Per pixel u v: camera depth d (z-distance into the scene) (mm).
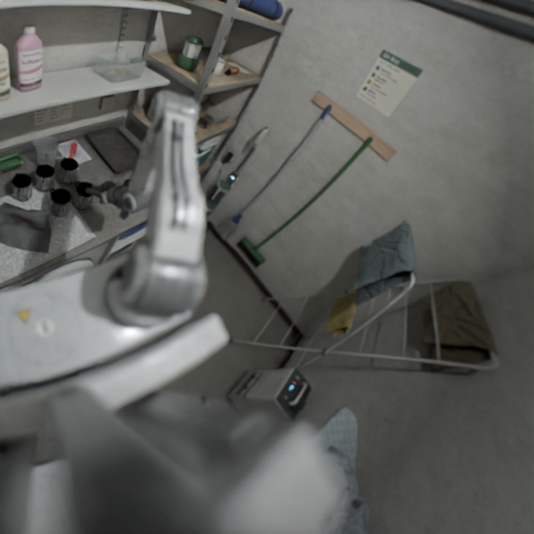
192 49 935
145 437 60
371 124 615
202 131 1294
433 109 331
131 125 1529
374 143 608
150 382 217
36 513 161
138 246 324
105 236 896
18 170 1132
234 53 1292
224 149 1603
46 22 826
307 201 1044
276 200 1263
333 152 847
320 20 713
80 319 348
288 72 996
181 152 365
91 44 981
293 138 1076
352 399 344
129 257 335
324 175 918
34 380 273
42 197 1019
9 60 869
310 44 816
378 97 554
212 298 1433
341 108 747
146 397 206
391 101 498
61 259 821
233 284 1496
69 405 147
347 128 745
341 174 787
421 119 384
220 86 948
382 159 583
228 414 93
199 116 1421
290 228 1176
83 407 131
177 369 226
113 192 713
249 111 1327
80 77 948
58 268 1000
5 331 327
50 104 794
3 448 152
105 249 1172
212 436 82
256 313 1289
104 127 1383
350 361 504
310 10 740
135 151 1269
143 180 586
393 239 460
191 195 317
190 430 103
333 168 859
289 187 1157
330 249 896
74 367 290
